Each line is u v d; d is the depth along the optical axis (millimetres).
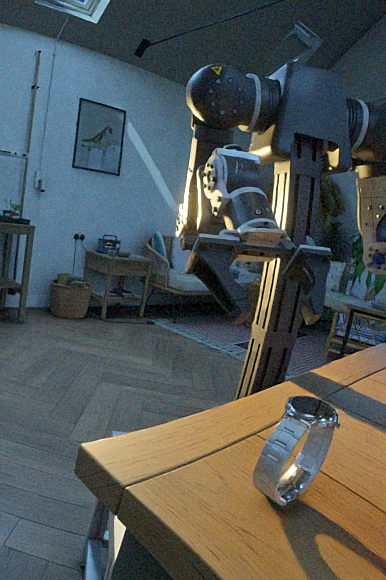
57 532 1006
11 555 891
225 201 405
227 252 349
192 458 310
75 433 1637
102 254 3769
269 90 514
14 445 1490
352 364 575
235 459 305
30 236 3149
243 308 313
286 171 547
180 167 4425
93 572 730
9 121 3442
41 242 3762
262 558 196
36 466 1360
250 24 3657
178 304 4682
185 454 317
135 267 3765
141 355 2757
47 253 3807
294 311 561
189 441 341
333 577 193
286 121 503
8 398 1905
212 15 3519
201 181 522
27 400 1910
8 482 1239
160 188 4326
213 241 345
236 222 381
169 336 3294
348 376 516
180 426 371
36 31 3398
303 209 539
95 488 300
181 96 4301
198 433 356
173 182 4404
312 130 498
